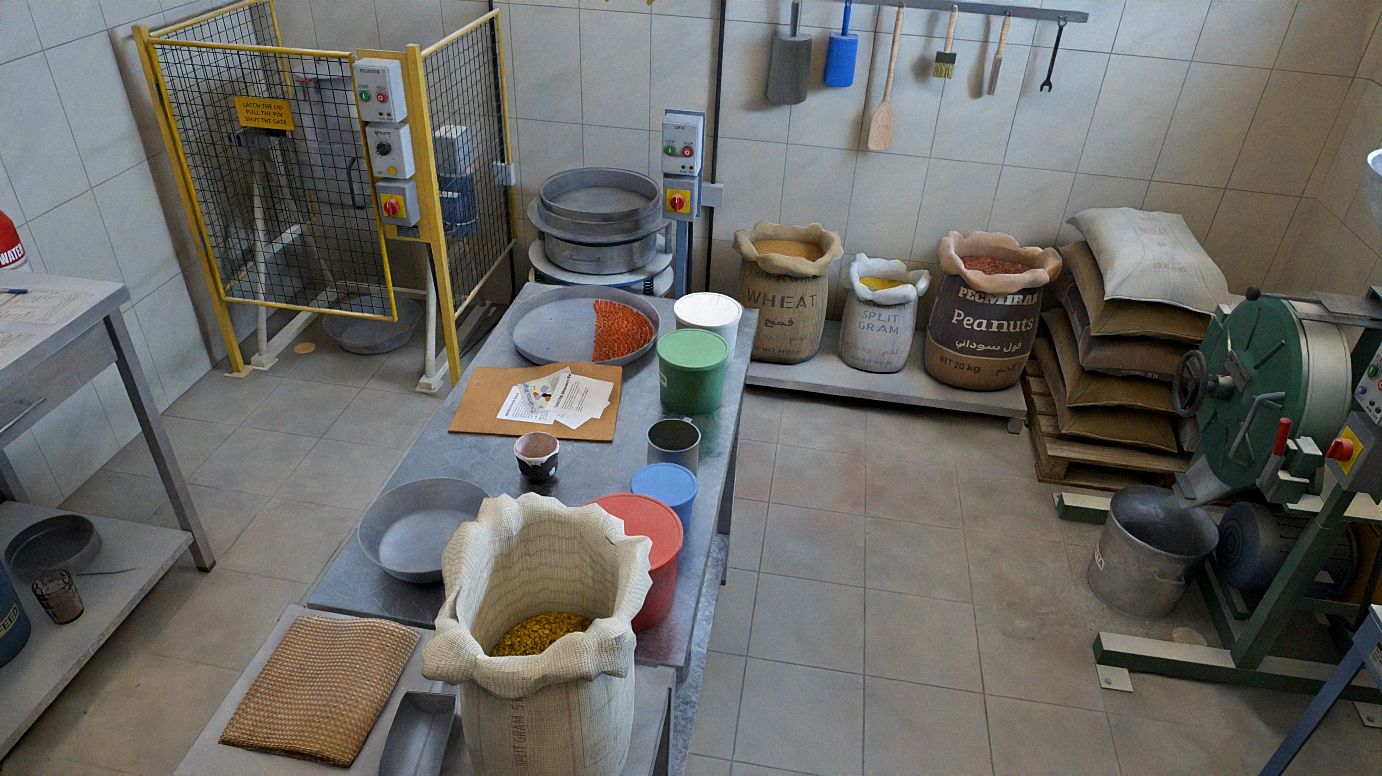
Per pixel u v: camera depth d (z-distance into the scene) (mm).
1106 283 2527
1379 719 2137
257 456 2813
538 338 1847
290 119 2568
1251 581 2264
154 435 2122
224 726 1027
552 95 3146
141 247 2787
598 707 864
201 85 2959
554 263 2997
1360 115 2701
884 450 2972
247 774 979
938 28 2808
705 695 2144
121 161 2656
